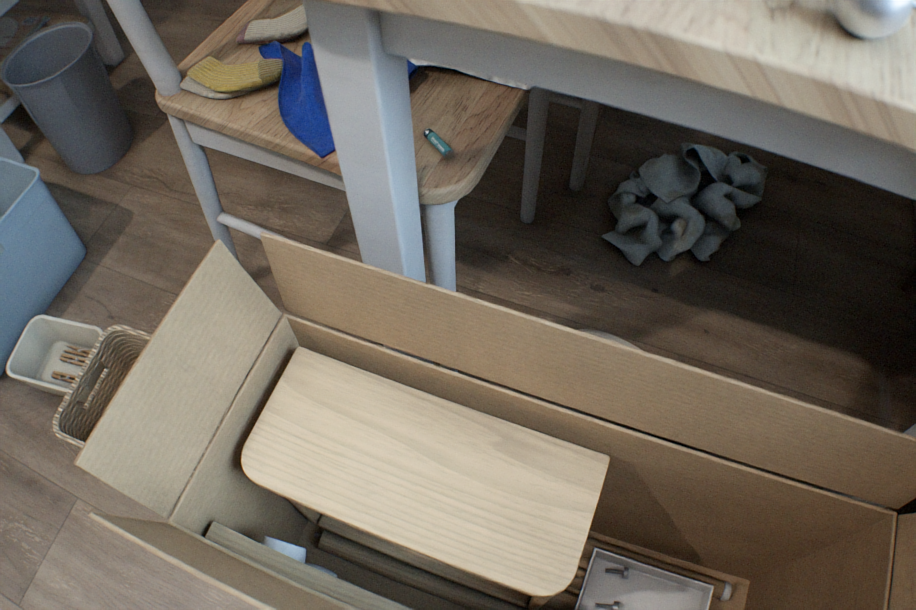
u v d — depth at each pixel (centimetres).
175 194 123.9
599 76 39.2
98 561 85.9
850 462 49.1
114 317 108.7
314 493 57.6
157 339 51.5
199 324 55.4
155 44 66.5
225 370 58.8
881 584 49.7
